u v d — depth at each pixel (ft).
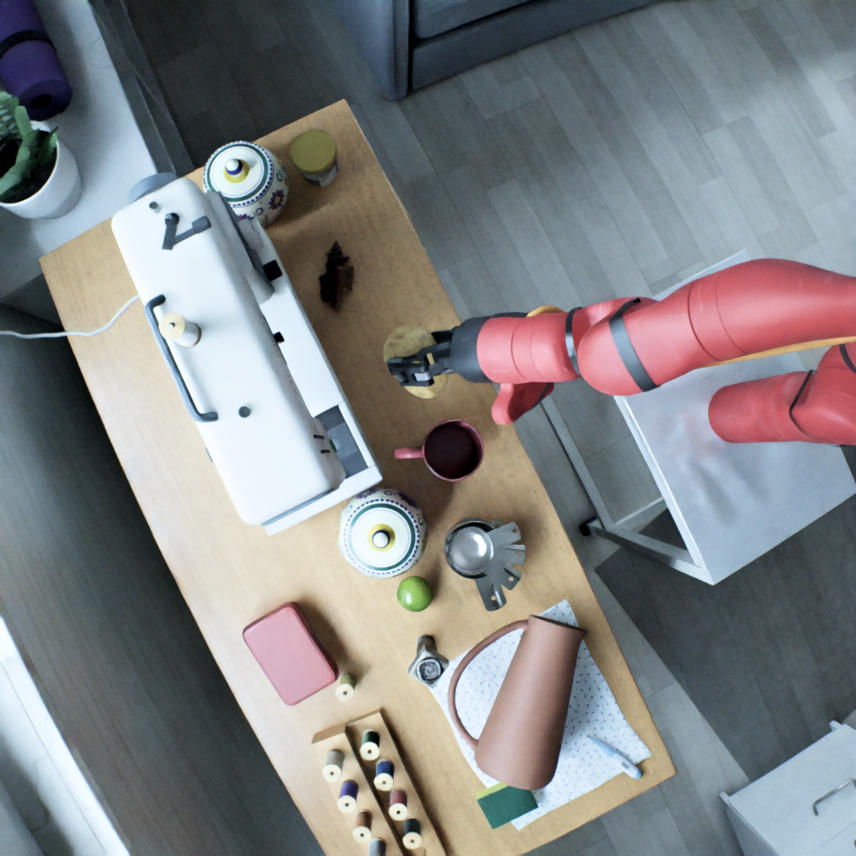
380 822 2.927
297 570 3.096
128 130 3.412
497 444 3.134
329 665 2.943
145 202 2.159
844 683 5.566
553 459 5.575
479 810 3.074
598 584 5.548
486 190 5.639
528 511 3.127
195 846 2.886
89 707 2.702
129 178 3.403
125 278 3.123
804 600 5.582
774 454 3.196
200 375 2.141
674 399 3.193
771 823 4.702
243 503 2.134
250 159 2.810
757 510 3.184
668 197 5.674
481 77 5.675
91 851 2.259
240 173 2.796
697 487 3.181
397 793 2.962
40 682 2.325
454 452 3.116
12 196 3.024
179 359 2.143
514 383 2.284
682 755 5.514
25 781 2.263
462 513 3.120
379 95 5.649
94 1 4.433
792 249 5.687
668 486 3.178
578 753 3.092
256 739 4.285
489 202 5.636
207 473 3.101
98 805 2.269
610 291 5.632
